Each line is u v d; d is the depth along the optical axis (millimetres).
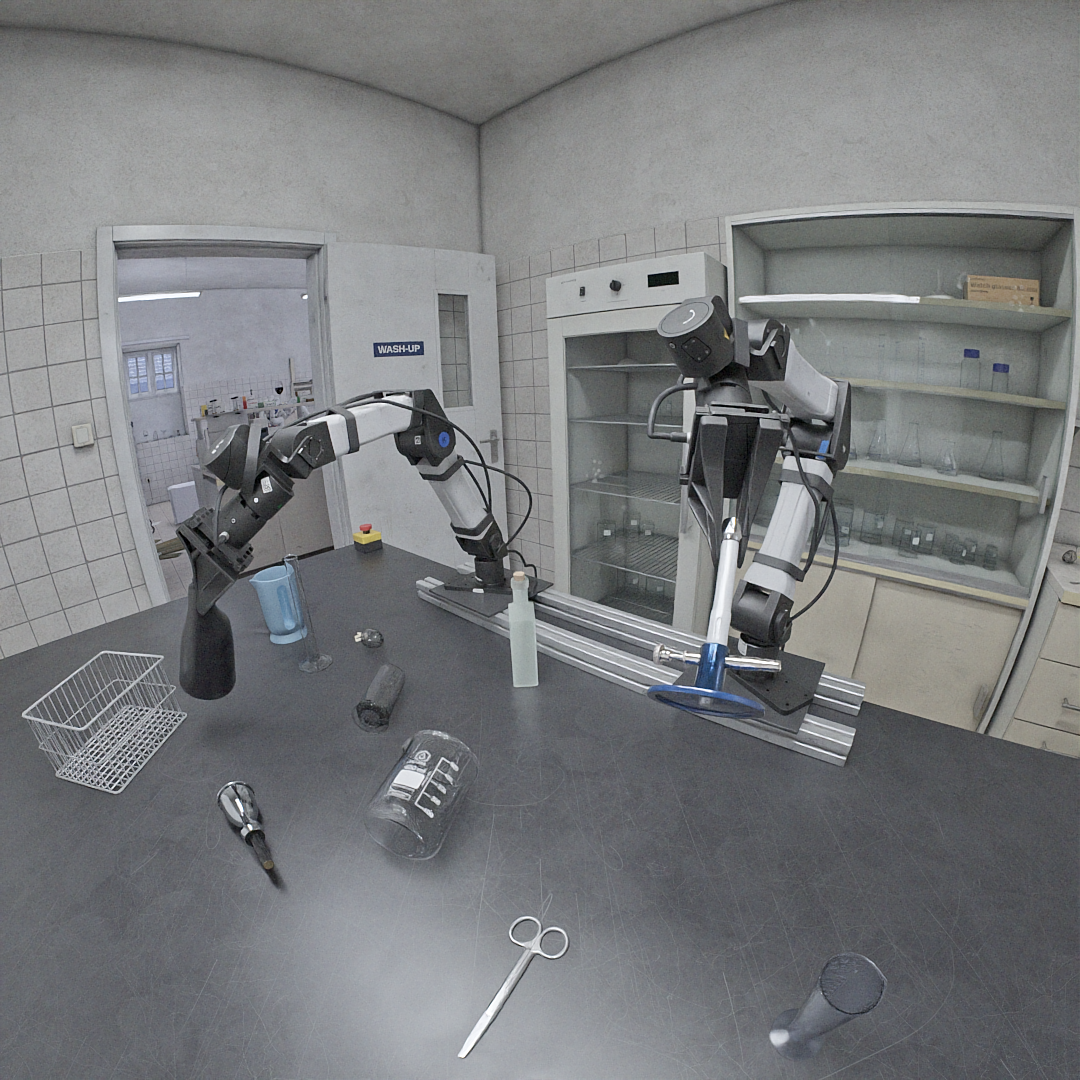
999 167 858
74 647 808
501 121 2093
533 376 2464
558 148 1940
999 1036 161
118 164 1053
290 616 946
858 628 1317
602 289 1449
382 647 877
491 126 2146
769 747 571
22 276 931
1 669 678
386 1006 277
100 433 1294
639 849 443
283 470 582
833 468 594
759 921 339
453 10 1211
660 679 686
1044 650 814
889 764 497
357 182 1812
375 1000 281
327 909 365
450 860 437
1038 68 615
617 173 1798
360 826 475
